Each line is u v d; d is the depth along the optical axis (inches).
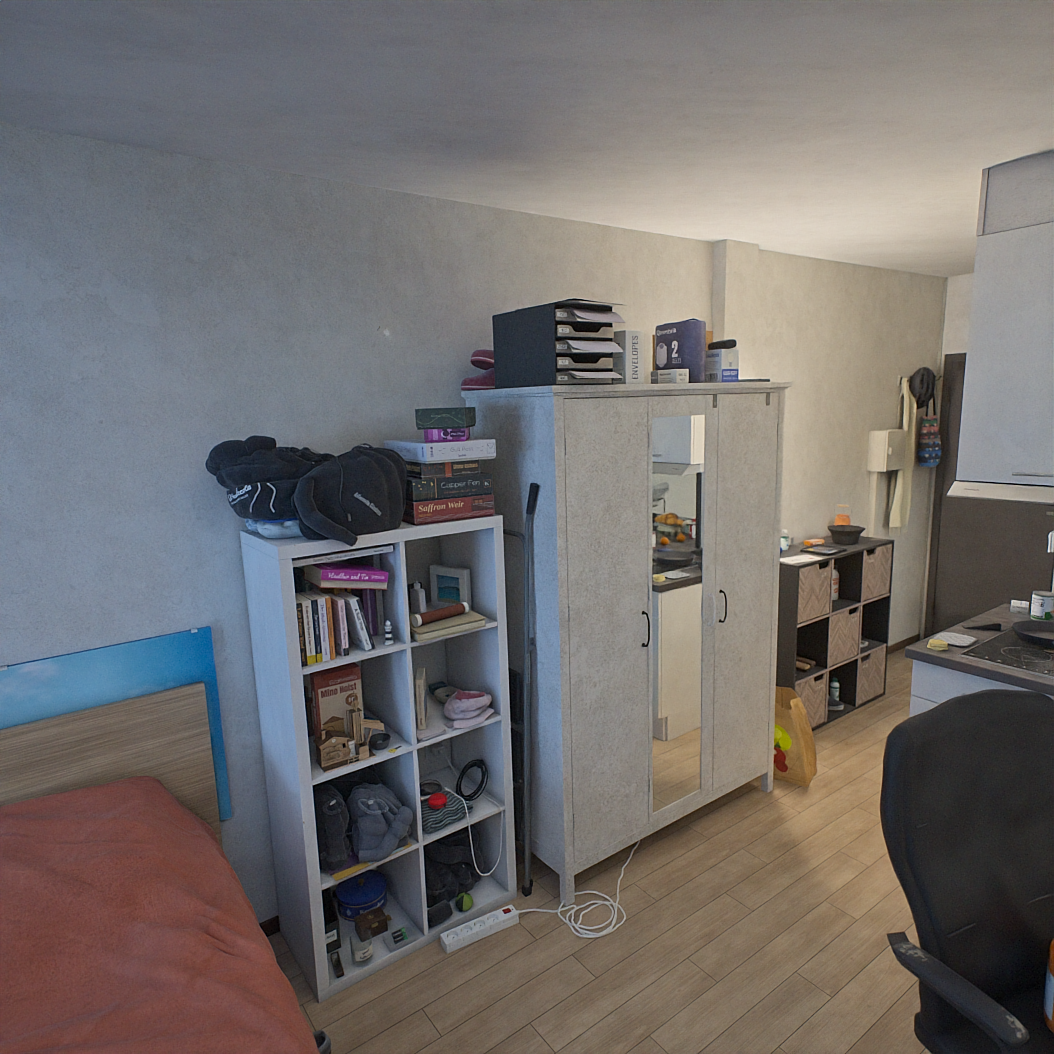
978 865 61.91
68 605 81.27
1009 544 187.40
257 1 52.43
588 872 111.26
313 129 75.99
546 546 96.61
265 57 60.54
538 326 91.35
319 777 85.16
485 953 95.75
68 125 73.77
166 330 83.56
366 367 98.53
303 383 93.68
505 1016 86.00
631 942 96.85
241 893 76.97
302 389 93.70
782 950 94.83
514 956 95.07
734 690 121.85
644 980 90.58
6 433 76.01
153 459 84.42
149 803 80.44
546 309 89.61
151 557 85.63
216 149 81.07
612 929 98.94
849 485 176.79
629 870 111.44
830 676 168.42
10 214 74.03
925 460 190.78
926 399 185.32
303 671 82.13
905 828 60.55
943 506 199.11
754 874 109.75
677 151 86.17
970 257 164.00
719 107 73.73
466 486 92.60
